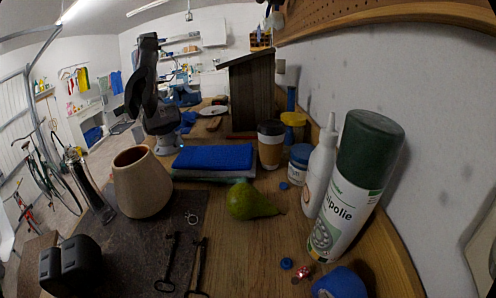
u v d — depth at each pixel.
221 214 0.283
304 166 0.307
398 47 0.112
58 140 1.537
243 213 0.245
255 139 0.527
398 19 0.089
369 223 0.158
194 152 0.407
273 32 0.819
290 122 0.372
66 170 1.679
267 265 0.197
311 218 0.256
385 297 0.086
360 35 0.180
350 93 0.245
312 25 0.310
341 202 0.139
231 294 0.162
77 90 2.118
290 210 0.282
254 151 0.411
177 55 3.425
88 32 1.898
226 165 0.353
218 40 3.204
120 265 0.170
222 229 0.255
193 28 3.279
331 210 0.154
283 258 0.201
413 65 0.097
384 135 0.092
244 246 0.227
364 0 0.122
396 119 0.141
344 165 0.130
